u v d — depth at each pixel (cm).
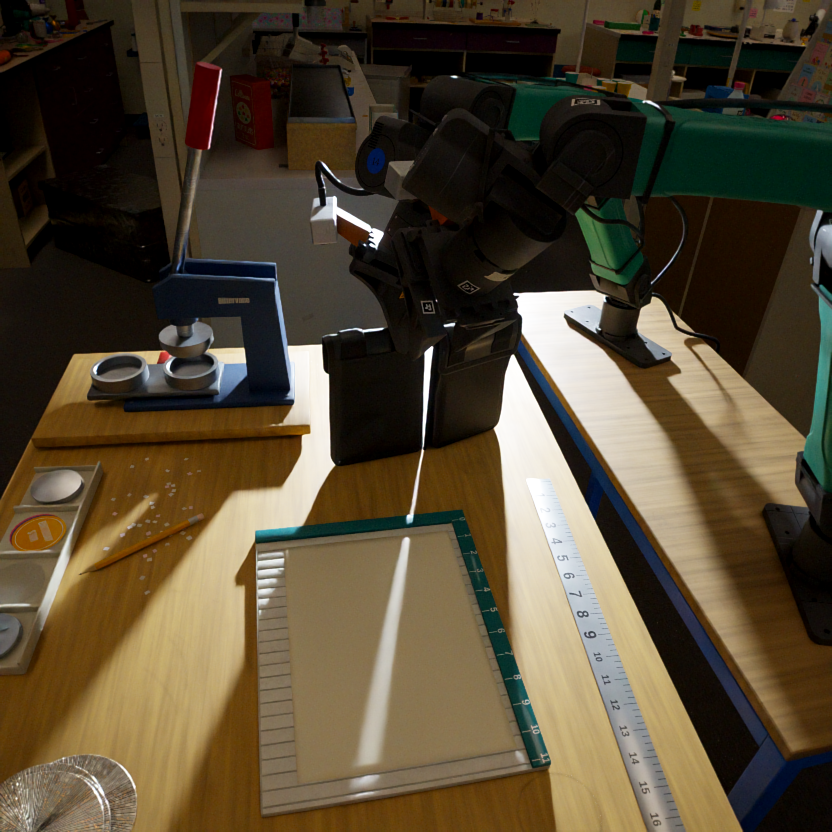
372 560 71.7
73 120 403.7
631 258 101.1
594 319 119.3
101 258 343.2
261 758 54.0
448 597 68.1
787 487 86.0
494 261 54.7
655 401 100.8
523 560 73.6
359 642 63.3
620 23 545.9
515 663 61.8
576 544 75.8
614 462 88.7
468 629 65.1
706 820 51.8
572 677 62.0
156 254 327.5
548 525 77.9
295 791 51.9
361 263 69.8
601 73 561.8
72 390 92.0
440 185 49.9
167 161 185.6
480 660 62.3
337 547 72.9
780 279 201.8
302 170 199.1
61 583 68.0
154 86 174.2
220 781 52.9
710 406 100.4
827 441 61.9
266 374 90.4
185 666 61.2
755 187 48.8
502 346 83.4
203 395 89.9
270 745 54.8
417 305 60.4
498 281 57.9
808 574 71.4
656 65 253.0
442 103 66.4
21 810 48.5
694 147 47.3
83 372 95.7
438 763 54.4
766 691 61.9
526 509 80.1
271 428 87.4
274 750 54.5
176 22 166.2
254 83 204.1
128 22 537.3
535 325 118.6
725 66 548.5
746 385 105.7
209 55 179.4
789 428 96.7
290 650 62.3
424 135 64.0
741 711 64.1
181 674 60.5
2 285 322.9
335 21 542.2
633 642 65.4
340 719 57.0
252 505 78.6
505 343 83.4
